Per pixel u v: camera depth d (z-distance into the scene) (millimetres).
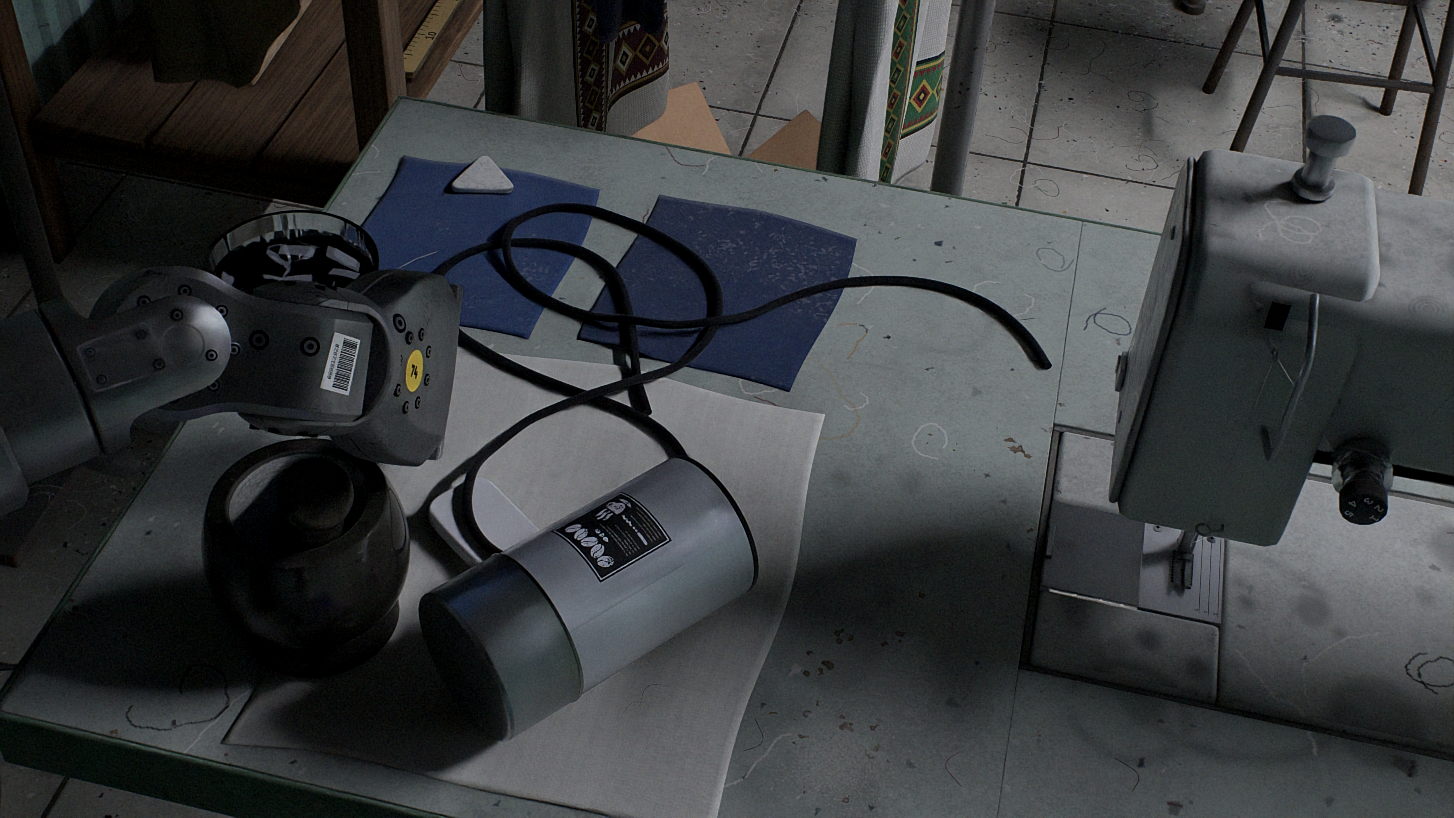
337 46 2254
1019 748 863
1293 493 829
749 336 1072
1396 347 760
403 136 1203
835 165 1280
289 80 2190
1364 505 779
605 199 1164
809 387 1043
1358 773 863
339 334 655
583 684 829
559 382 1026
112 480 1983
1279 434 761
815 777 844
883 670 893
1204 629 922
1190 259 769
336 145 2096
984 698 884
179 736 842
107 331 619
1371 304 755
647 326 1074
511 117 1227
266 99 2158
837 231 1152
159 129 2114
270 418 657
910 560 948
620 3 1235
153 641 882
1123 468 847
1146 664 903
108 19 2433
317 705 859
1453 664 914
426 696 866
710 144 2164
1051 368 1066
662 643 863
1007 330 1089
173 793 856
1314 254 757
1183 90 2677
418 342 737
